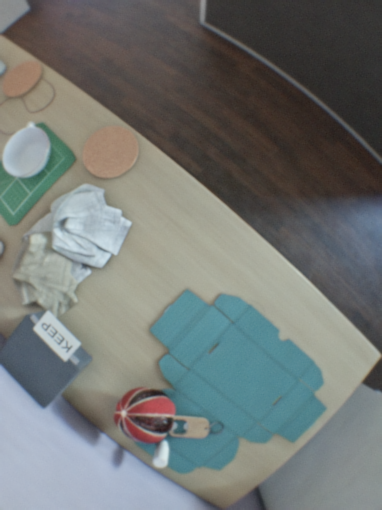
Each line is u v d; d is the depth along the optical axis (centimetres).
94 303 51.9
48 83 55.5
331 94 120.8
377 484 37.0
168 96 133.6
